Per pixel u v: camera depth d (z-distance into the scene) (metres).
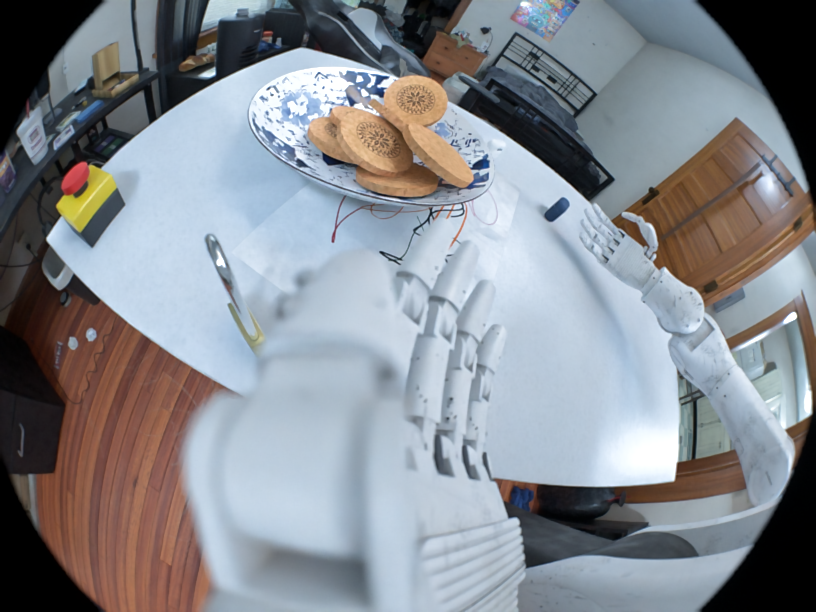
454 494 0.064
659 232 1.152
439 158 0.247
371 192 0.272
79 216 0.123
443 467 0.074
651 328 0.534
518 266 0.369
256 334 0.172
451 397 0.098
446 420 0.093
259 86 0.342
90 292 0.604
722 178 0.622
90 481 0.394
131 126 0.738
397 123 0.265
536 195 0.489
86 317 0.633
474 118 0.547
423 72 1.013
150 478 0.571
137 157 0.213
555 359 0.330
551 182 0.559
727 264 0.627
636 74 1.482
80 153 0.278
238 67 0.500
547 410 0.294
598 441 0.311
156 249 0.198
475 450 0.100
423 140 0.247
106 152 0.508
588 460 0.291
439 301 0.107
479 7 1.893
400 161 0.274
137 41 0.212
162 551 0.440
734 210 0.564
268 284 0.233
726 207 0.623
